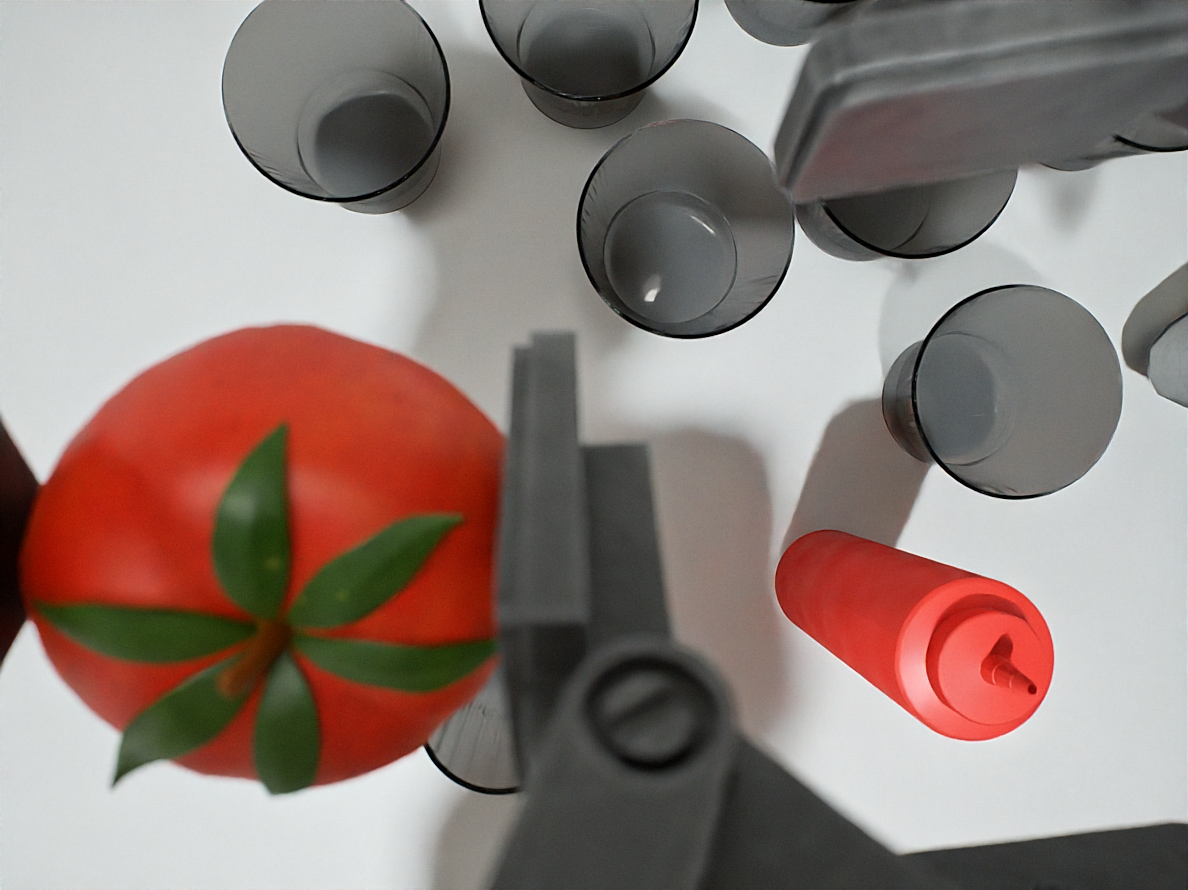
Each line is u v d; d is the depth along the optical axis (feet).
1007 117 0.282
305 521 0.274
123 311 1.362
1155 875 0.297
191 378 0.283
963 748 1.440
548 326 1.399
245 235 1.372
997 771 1.444
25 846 1.357
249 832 1.376
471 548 0.301
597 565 0.242
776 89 1.418
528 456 0.238
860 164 0.309
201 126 1.367
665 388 1.410
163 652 0.278
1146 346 1.455
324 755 0.308
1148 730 1.458
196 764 0.306
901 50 0.246
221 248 1.370
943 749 1.438
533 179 1.397
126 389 0.291
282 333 0.311
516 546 0.218
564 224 1.400
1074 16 0.243
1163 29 0.245
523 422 0.256
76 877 1.361
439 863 1.393
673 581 1.412
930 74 0.249
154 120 1.363
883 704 1.432
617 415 1.406
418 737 0.330
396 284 1.385
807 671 1.425
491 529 0.308
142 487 0.269
